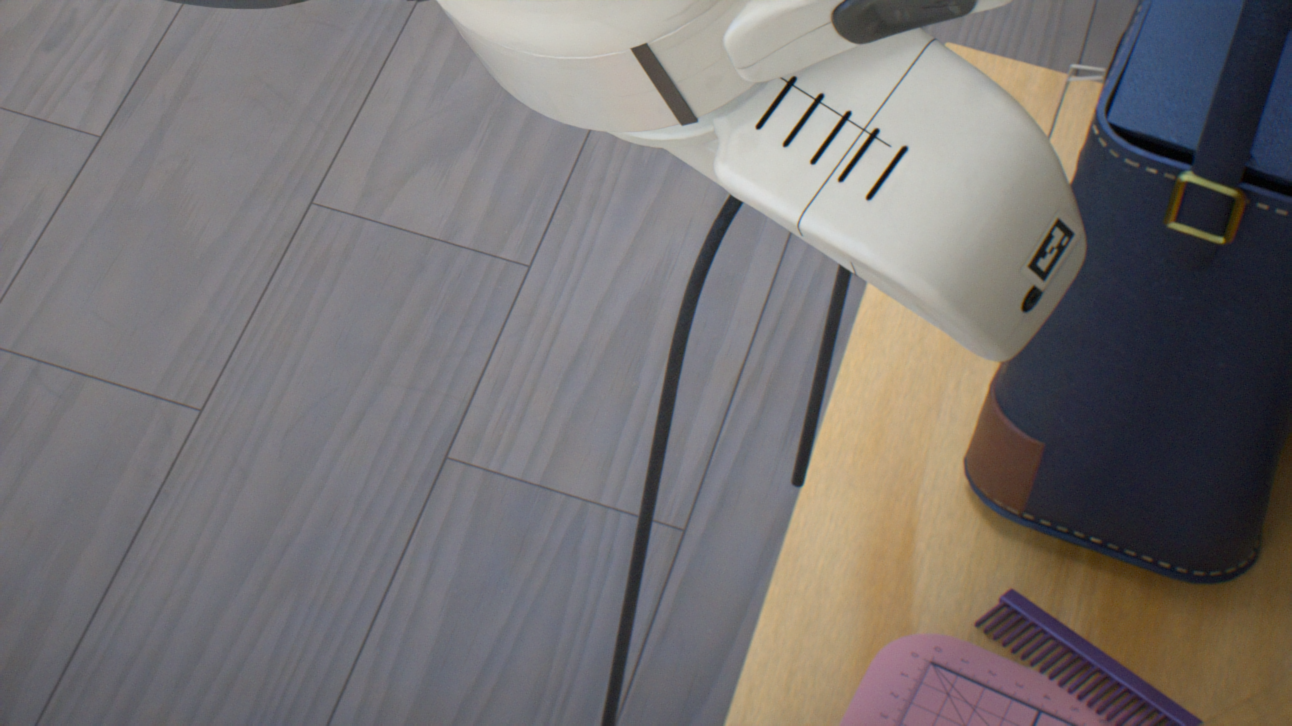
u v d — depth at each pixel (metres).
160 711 2.185
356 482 2.349
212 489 2.335
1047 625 1.152
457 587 2.282
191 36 2.707
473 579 2.288
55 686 2.195
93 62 2.675
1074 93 1.378
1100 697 1.129
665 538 2.328
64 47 2.686
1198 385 1.116
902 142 0.747
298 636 2.240
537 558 2.307
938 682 1.131
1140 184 1.086
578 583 2.292
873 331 1.263
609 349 2.466
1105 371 1.128
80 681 2.199
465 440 2.387
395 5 2.754
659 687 2.227
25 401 2.388
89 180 2.569
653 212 2.583
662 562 2.311
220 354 2.436
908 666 1.135
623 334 2.479
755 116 0.760
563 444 2.390
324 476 2.352
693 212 2.586
